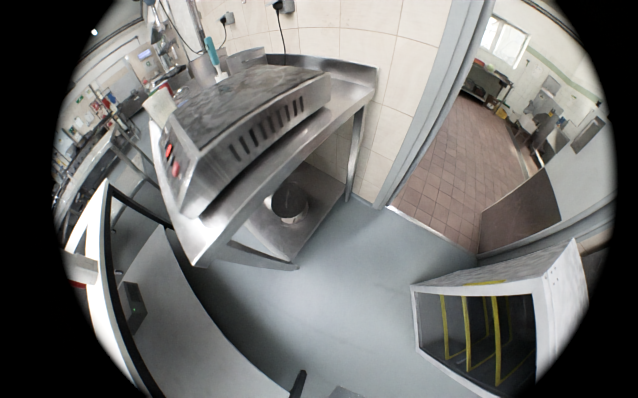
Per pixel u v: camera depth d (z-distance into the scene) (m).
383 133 0.657
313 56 0.503
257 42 0.612
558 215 0.304
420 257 0.949
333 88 0.474
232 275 0.852
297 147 0.310
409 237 1.036
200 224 0.211
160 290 0.514
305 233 0.864
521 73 1.594
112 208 0.592
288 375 0.503
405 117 0.538
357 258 0.965
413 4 0.237
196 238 0.196
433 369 0.473
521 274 0.222
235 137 0.214
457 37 0.236
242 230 1.045
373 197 1.082
